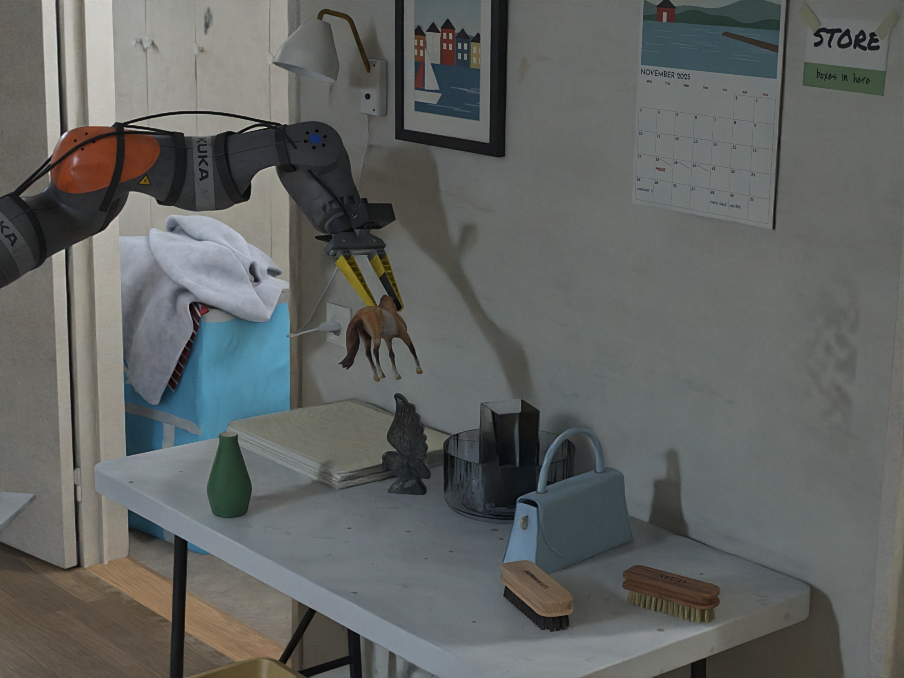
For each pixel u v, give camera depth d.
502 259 3.126
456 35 3.110
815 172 2.546
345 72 3.417
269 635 4.222
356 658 3.476
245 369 4.749
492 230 3.137
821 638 2.665
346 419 3.338
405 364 3.400
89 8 4.324
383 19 3.298
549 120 2.977
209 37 6.432
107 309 4.528
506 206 3.097
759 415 2.699
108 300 4.524
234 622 4.285
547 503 2.643
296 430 3.261
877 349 2.504
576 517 2.697
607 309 2.932
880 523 2.530
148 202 6.967
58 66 4.363
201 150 3.018
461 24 3.094
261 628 4.263
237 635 4.208
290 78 3.548
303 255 3.625
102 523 4.620
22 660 4.057
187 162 3.006
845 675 2.638
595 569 2.686
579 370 3.008
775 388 2.665
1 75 4.402
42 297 4.450
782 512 2.690
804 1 2.517
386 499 2.992
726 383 2.743
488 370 3.203
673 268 2.798
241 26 6.253
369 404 3.445
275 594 4.478
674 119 2.738
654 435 2.887
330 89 3.465
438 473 3.137
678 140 2.738
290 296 3.664
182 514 2.902
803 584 2.640
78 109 4.353
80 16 4.306
